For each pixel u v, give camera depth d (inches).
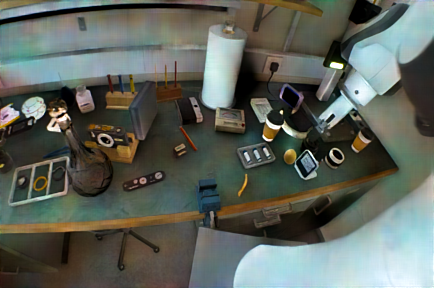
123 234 49.23
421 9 3.64
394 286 3.96
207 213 21.85
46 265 32.64
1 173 19.48
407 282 3.64
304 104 37.31
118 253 45.99
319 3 30.51
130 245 47.90
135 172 23.88
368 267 4.99
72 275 39.88
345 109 20.55
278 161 28.63
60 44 25.55
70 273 40.02
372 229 5.69
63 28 24.07
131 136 24.64
